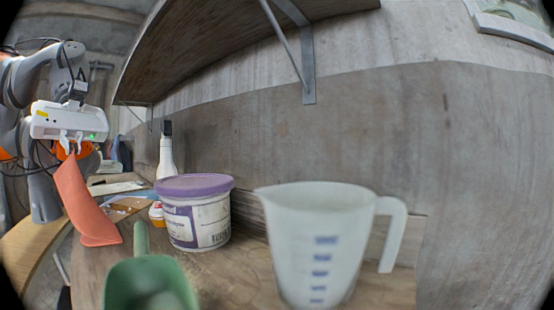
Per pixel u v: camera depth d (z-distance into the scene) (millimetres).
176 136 601
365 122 255
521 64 77
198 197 263
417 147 213
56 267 445
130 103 725
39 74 114
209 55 404
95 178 726
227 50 390
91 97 1417
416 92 207
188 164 553
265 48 356
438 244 189
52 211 333
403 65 213
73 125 183
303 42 296
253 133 381
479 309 103
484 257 132
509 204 115
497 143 134
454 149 180
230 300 167
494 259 117
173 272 160
